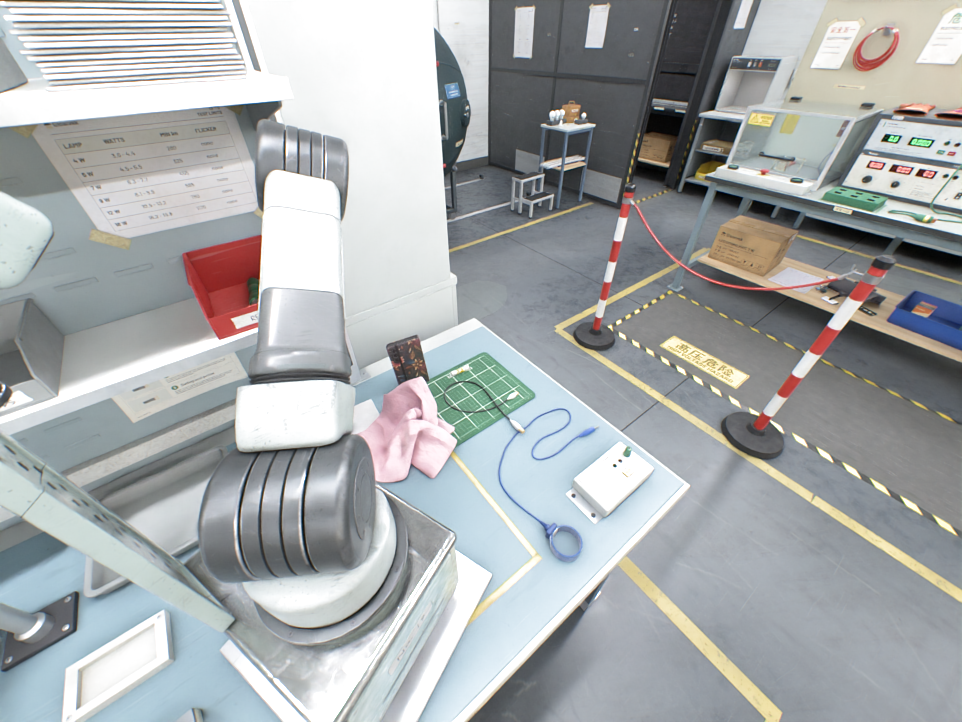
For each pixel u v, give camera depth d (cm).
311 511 28.7
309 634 35.5
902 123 179.9
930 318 213.9
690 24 417.0
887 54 201.5
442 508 73.8
